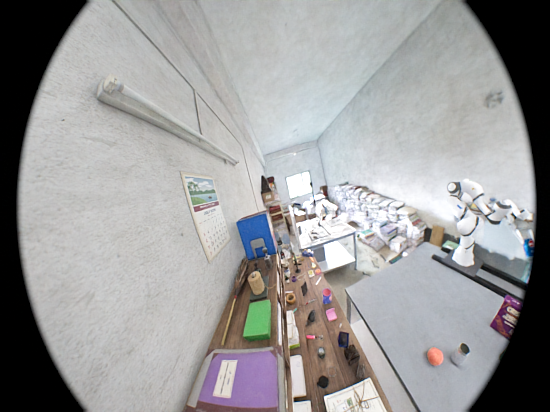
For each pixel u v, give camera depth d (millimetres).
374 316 602
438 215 1199
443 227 1118
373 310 643
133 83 214
